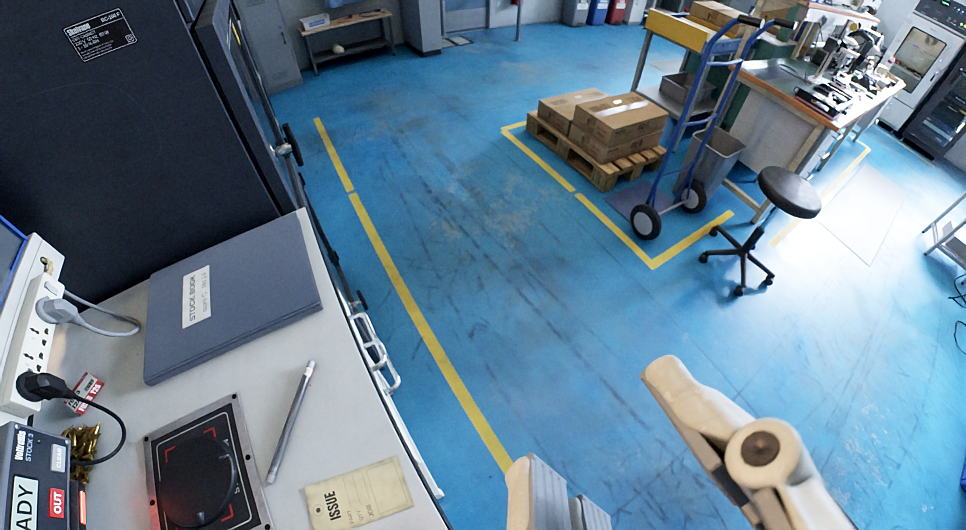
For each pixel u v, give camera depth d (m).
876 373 1.342
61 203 0.347
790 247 1.853
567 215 1.900
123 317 0.435
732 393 1.310
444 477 1.118
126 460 0.321
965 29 2.136
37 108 0.267
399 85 2.848
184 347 0.407
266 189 0.554
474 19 3.813
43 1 0.213
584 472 1.138
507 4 3.828
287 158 1.011
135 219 0.434
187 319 0.433
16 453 0.191
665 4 4.863
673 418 0.082
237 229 0.565
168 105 0.370
